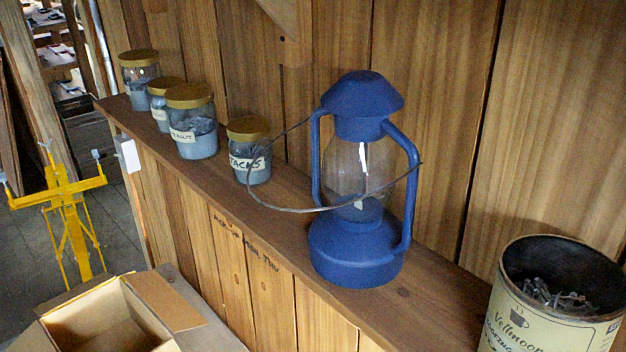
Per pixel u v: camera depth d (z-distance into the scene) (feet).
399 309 1.836
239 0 2.601
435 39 1.723
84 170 11.494
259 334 4.229
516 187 1.683
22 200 8.627
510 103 1.587
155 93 3.002
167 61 3.648
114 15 4.180
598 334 1.252
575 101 1.423
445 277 1.974
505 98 1.594
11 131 10.702
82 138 11.164
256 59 2.680
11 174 11.693
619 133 1.361
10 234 10.474
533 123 1.549
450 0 1.622
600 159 1.427
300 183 2.616
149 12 3.273
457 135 1.800
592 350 1.286
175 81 3.075
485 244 1.883
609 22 1.281
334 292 1.922
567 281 1.545
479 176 1.789
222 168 2.778
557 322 1.249
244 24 2.648
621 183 1.405
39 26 11.411
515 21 1.476
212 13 2.873
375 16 1.901
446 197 1.953
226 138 3.101
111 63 4.728
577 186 1.511
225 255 4.180
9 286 9.105
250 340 4.474
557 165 1.537
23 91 9.767
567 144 1.488
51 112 10.274
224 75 3.060
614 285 1.391
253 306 4.097
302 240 2.204
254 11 2.530
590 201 1.496
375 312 1.827
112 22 4.283
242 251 3.846
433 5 1.680
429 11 1.701
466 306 1.839
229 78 2.997
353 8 1.977
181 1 3.124
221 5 2.762
